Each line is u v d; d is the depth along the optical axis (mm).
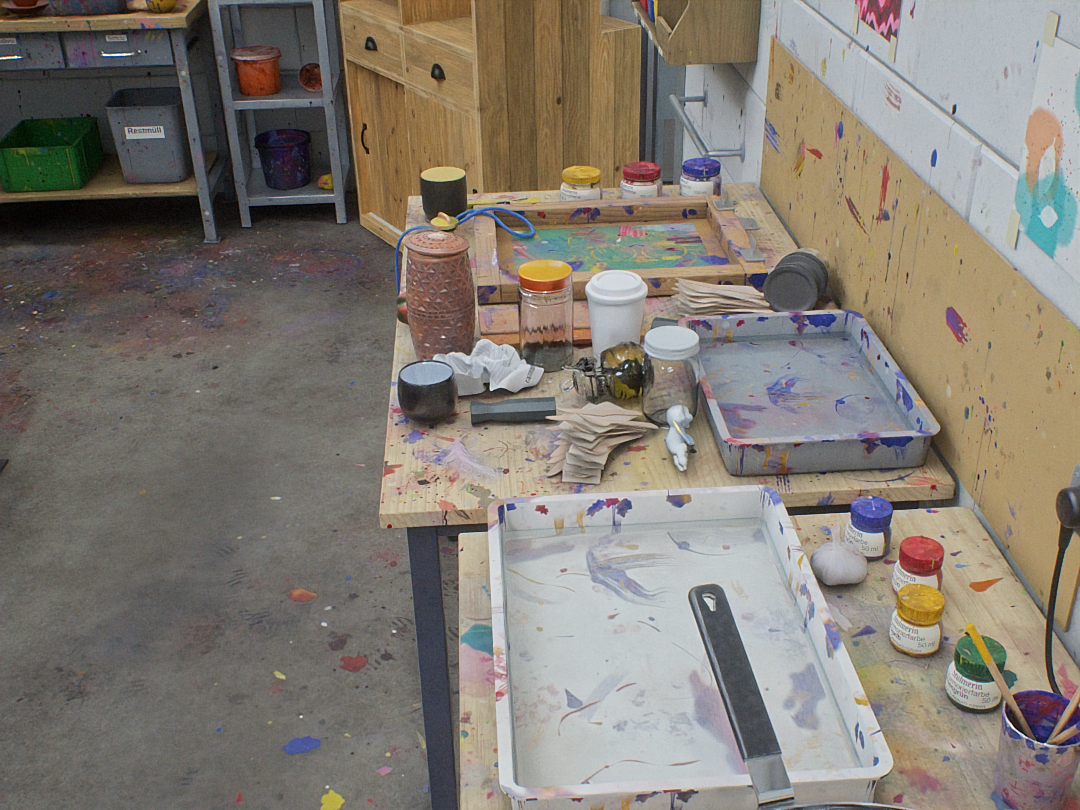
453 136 3966
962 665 1197
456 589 2782
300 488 3169
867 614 1347
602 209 2395
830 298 2082
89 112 4983
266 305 4185
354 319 4070
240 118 5031
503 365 1807
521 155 3923
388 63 4218
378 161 4620
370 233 4762
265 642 2637
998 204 1431
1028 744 1060
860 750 1124
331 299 4218
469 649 1311
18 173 4596
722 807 1078
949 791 1125
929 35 1619
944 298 1595
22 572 2879
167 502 3126
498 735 1108
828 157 2083
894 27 1744
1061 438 1292
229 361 3818
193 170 4824
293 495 3141
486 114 3791
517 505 1441
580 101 3962
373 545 2940
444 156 4061
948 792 1124
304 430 3431
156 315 4132
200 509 3094
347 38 4449
